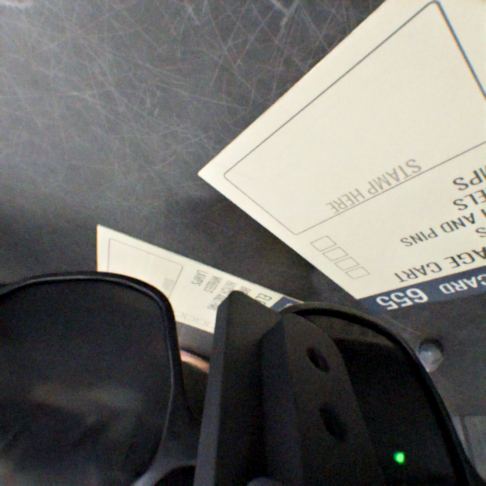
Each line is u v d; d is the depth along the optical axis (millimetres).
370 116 104
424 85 93
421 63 89
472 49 85
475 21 80
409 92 96
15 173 164
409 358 93
